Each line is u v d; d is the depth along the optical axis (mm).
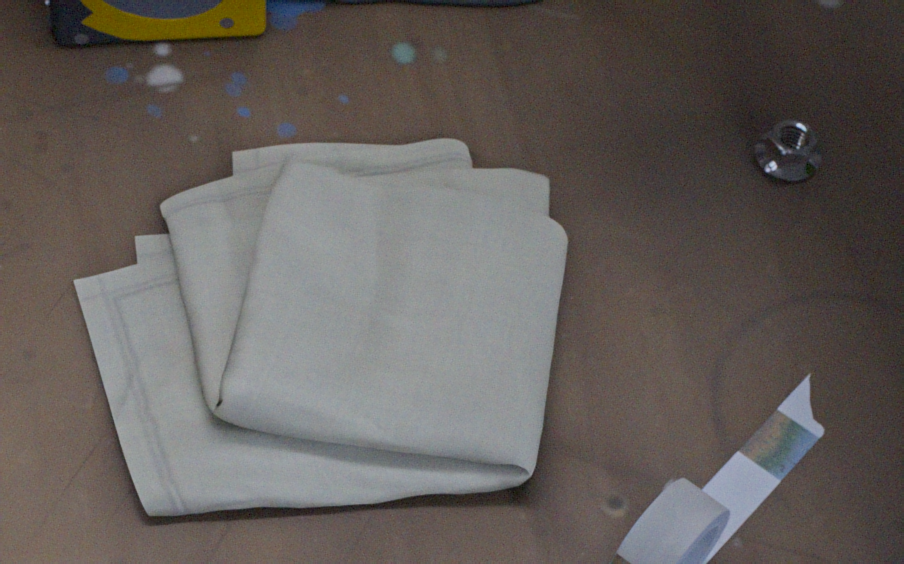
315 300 545
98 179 591
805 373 558
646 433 547
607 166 596
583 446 545
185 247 561
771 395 554
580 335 564
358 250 556
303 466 527
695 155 598
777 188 592
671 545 489
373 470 529
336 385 523
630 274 575
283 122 604
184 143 599
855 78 615
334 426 520
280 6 627
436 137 601
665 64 617
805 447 545
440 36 622
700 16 628
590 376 557
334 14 627
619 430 548
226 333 542
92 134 600
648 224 585
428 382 527
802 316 568
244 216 573
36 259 576
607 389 555
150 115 604
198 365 537
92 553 526
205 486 524
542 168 595
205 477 525
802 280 575
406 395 523
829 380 557
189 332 556
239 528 530
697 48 621
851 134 603
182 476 525
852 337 565
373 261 554
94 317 563
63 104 606
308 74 614
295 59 617
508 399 525
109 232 581
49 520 531
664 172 595
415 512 533
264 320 534
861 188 592
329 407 519
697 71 616
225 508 527
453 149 590
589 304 570
